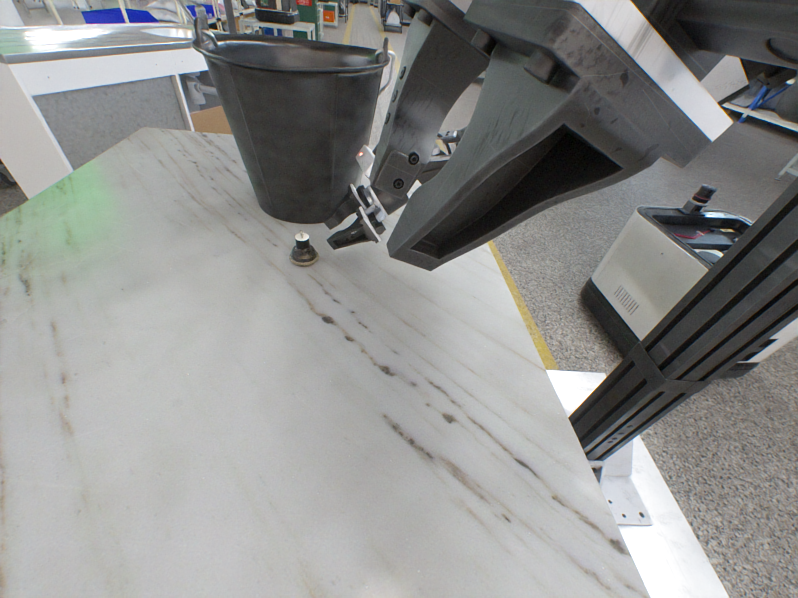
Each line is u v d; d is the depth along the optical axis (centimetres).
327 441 35.1
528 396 41.4
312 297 50.7
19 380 36.9
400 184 15.7
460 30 12.0
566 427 38.8
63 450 32.1
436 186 9.5
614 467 61.5
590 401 55.1
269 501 30.6
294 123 50.4
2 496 29.1
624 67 5.5
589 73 5.5
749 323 34.5
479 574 28.2
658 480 65.8
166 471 31.6
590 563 29.4
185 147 87.2
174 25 205.9
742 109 563.1
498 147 7.2
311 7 599.4
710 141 6.7
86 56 131.6
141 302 46.8
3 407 34.6
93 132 144.6
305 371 41.1
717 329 35.8
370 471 33.3
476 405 39.8
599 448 55.7
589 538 30.8
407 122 14.7
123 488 30.3
